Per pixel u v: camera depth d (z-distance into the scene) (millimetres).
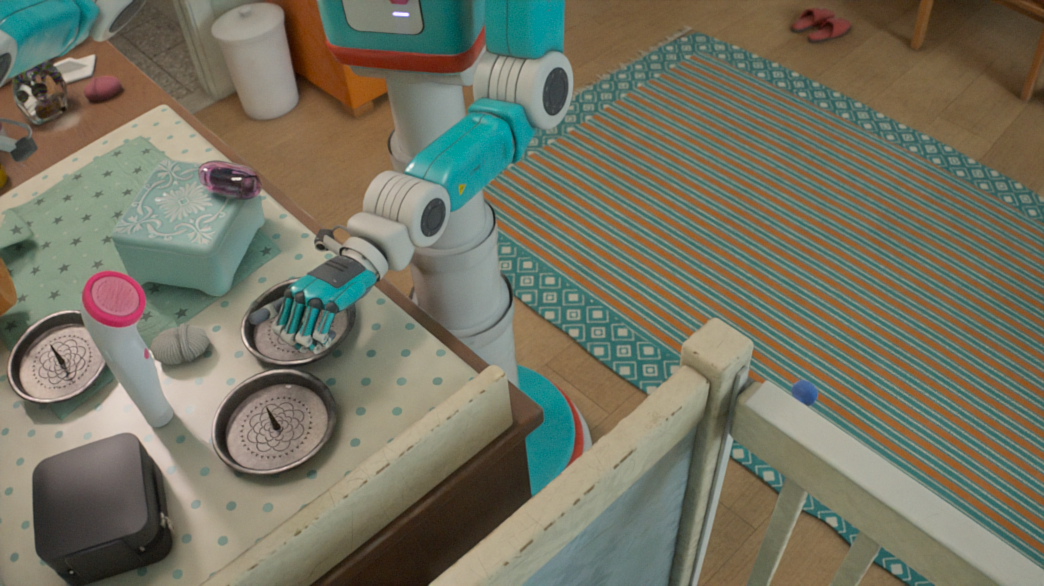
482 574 562
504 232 2146
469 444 696
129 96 1145
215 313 811
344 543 639
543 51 824
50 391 742
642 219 2152
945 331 1844
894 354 1811
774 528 759
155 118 1056
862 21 2807
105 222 917
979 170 2224
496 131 806
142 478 624
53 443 710
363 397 733
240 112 2613
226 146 1041
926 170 2233
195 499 668
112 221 918
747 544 1540
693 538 866
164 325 802
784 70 2588
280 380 739
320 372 754
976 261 1987
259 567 576
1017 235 2044
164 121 1050
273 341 776
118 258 874
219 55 2580
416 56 909
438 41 890
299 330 703
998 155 2279
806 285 1967
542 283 2017
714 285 1983
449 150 781
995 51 2664
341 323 787
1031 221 2076
